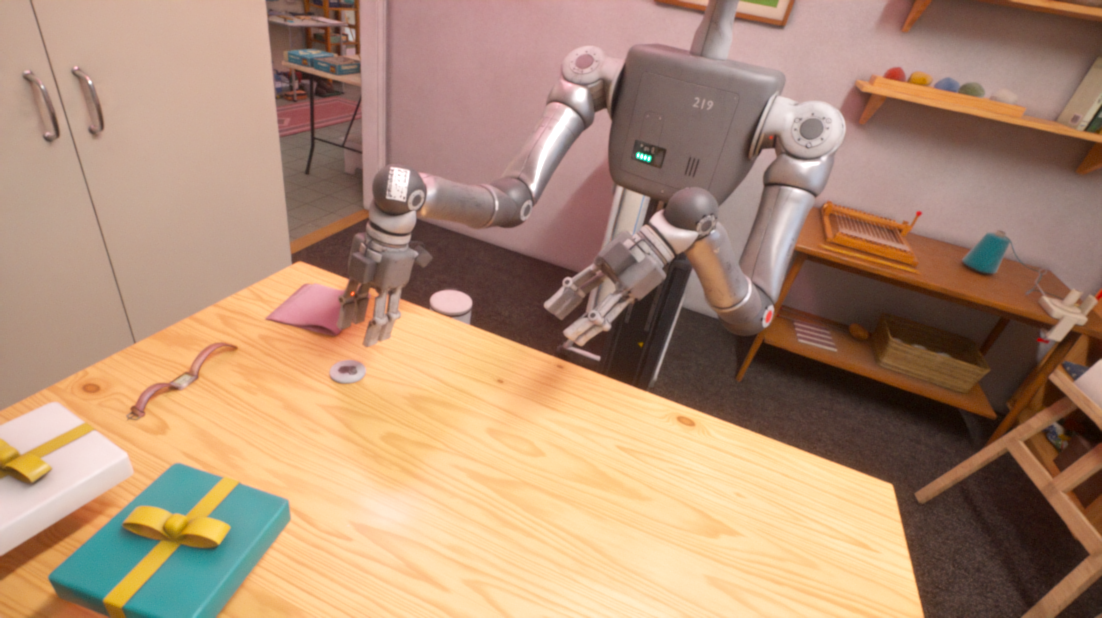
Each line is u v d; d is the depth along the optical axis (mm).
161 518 500
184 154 1481
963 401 2245
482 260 3113
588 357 2477
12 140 1121
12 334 1238
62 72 1162
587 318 753
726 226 2738
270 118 1709
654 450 843
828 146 912
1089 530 1457
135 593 459
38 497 517
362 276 763
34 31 1096
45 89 1111
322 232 3086
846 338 2541
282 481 688
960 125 2201
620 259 732
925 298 2541
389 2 2873
